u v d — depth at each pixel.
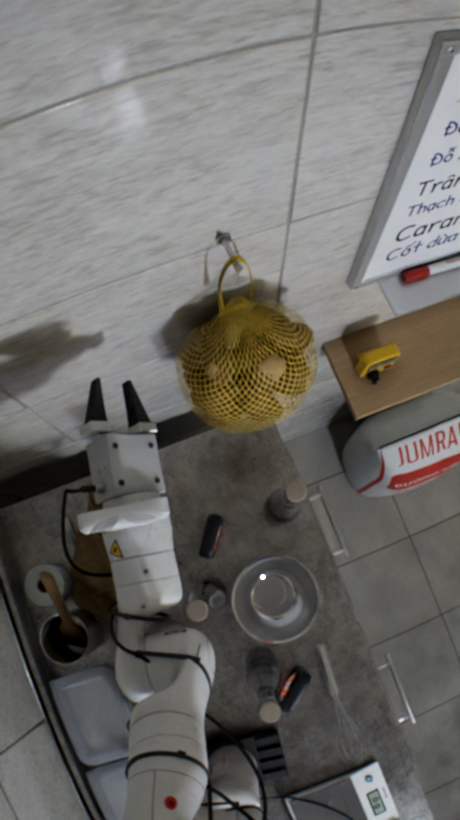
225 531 1.054
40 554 1.039
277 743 0.922
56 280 0.527
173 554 0.572
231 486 1.076
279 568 1.021
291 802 0.897
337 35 0.353
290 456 1.138
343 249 0.702
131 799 0.372
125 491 0.564
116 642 0.519
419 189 0.592
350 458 1.756
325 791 0.902
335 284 0.802
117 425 1.047
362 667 0.988
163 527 0.565
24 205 0.409
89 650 0.906
